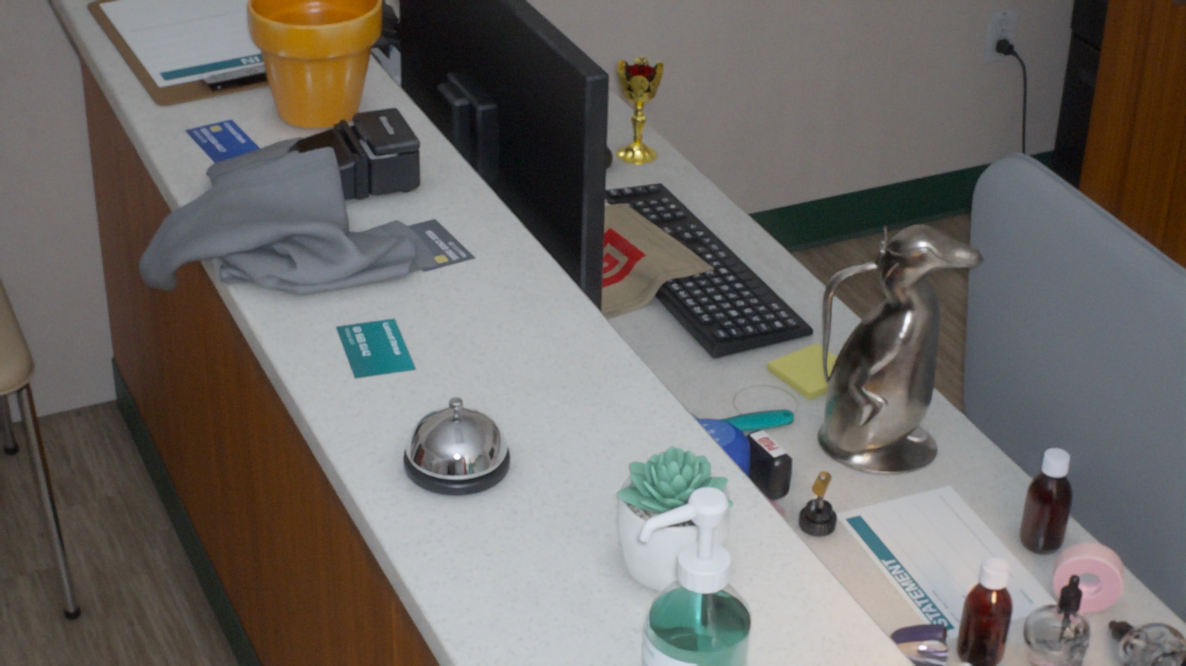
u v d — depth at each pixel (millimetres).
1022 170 2127
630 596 1457
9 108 3141
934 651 1862
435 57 2337
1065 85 4075
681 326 2363
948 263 2015
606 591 1461
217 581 2933
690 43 3669
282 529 2451
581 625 1428
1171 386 1958
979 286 2258
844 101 3900
